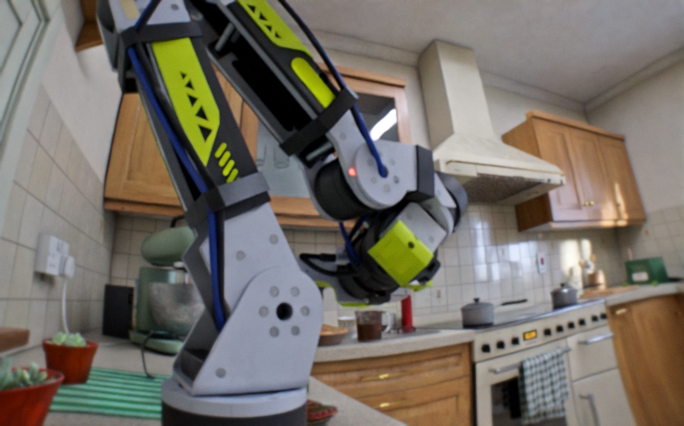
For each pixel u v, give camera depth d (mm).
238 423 166
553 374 1219
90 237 1174
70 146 916
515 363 1213
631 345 1542
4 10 510
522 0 1976
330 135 290
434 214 332
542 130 2303
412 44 2430
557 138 2325
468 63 2379
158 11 247
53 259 743
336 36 2352
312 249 1833
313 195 327
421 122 2374
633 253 2489
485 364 1231
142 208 1382
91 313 1163
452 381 1196
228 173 231
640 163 2539
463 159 1739
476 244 2145
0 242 545
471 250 2119
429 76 2400
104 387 446
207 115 235
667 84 2364
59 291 850
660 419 1414
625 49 2301
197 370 190
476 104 2248
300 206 1568
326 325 1235
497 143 2120
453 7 2086
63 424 305
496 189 1967
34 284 690
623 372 1463
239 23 280
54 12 667
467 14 2134
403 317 1604
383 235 300
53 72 751
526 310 1780
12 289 586
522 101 2835
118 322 1076
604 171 2413
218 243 206
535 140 2254
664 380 1520
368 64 2421
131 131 1460
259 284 214
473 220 2204
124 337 1050
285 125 344
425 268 300
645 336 1602
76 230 1009
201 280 251
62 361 428
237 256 219
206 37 326
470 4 2052
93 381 468
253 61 339
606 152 2529
